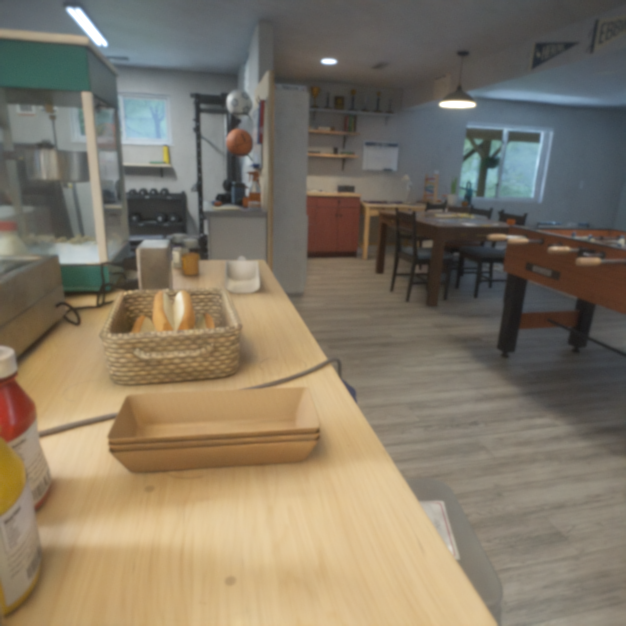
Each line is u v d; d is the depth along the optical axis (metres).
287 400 0.534
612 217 7.886
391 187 6.803
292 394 0.536
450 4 3.159
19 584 0.307
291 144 4.175
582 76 3.911
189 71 5.728
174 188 6.106
